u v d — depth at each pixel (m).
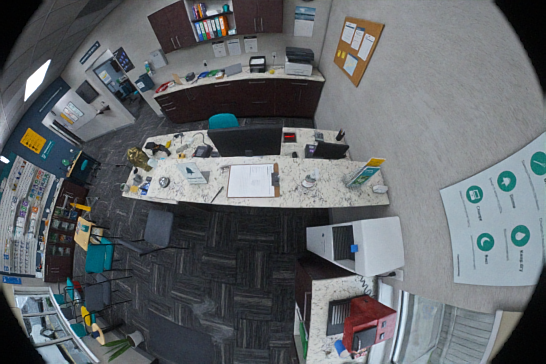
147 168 1.153
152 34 1.003
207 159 0.832
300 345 0.758
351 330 0.324
